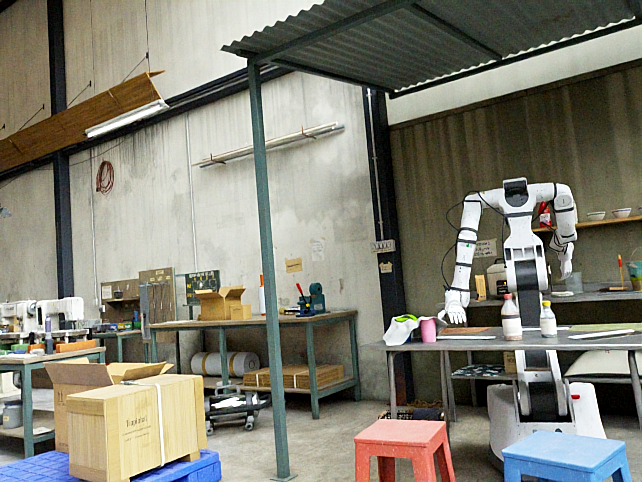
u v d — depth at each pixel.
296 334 5.177
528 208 2.891
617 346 1.842
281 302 5.294
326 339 4.976
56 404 3.286
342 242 4.905
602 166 3.701
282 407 2.935
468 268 2.836
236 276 5.653
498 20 3.305
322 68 3.689
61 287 7.312
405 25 3.139
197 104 5.974
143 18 6.685
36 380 7.084
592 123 3.745
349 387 4.818
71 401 2.617
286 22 2.758
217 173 5.858
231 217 5.718
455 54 3.883
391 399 2.382
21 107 8.391
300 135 5.012
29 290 8.093
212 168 5.905
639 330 2.151
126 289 6.598
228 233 5.737
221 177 5.821
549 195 2.879
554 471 1.583
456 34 3.305
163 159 6.388
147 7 6.645
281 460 2.894
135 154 6.700
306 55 3.380
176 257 6.205
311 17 2.769
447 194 4.340
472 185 4.223
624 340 1.911
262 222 3.020
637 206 3.575
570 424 2.448
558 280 3.843
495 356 4.083
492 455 2.694
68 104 7.617
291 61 3.410
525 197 2.925
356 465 1.973
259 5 5.573
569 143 3.826
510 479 1.681
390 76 4.206
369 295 4.727
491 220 4.130
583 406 2.505
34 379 7.110
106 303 6.827
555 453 1.638
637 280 3.308
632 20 3.587
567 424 2.452
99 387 3.035
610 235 3.662
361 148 4.817
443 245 4.347
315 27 2.926
